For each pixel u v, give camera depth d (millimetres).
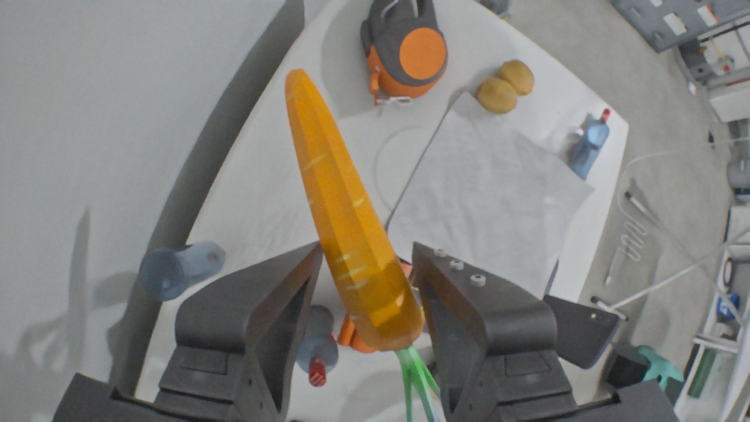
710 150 1858
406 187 406
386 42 355
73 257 235
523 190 441
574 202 456
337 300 386
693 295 1760
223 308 69
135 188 317
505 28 446
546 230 448
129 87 230
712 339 1649
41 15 96
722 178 1908
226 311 69
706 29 1239
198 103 377
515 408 59
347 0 394
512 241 433
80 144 197
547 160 445
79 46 147
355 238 127
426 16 376
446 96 421
